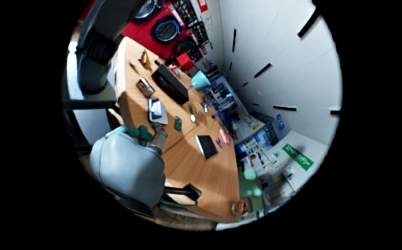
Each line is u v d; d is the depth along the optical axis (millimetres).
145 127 128
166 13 1191
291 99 1284
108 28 66
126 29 937
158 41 1664
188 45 2930
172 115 423
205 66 4354
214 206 113
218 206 117
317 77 398
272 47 1176
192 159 308
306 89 723
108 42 104
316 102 491
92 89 122
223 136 929
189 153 325
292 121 1422
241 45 2256
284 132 2051
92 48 68
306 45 411
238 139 3271
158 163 51
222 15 1830
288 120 1635
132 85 280
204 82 1220
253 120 4040
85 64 73
